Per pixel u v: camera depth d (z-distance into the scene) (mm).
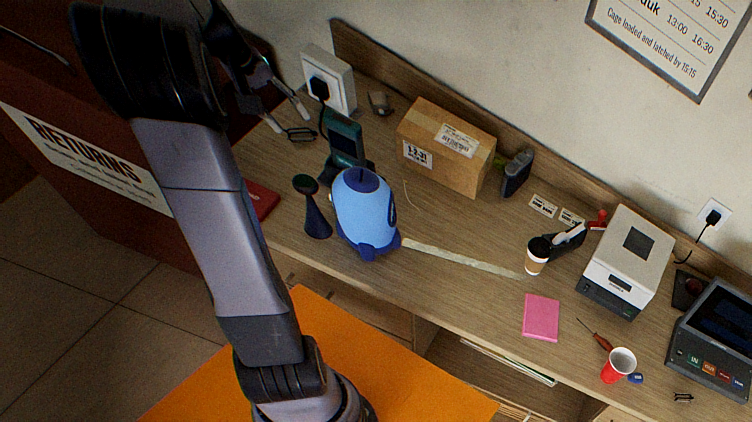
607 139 1245
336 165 1056
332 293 1109
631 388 1265
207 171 421
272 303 529
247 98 589
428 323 1335
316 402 684
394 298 1064
